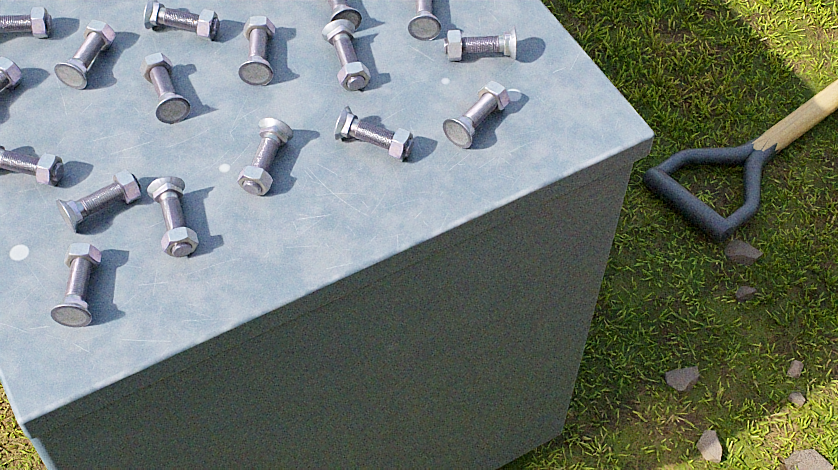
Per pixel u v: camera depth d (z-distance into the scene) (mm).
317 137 905
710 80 1741
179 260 839
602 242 1021
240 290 826
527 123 917
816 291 1543
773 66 1768
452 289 944
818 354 1490
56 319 798
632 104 1711
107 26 940
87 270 816
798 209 1617
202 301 820
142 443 876
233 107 921
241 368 867
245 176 855
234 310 817
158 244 847
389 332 944
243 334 825
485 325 1027
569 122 918
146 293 823
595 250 1026
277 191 875
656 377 1467
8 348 797
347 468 1109
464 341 1030
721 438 1422
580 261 1028
